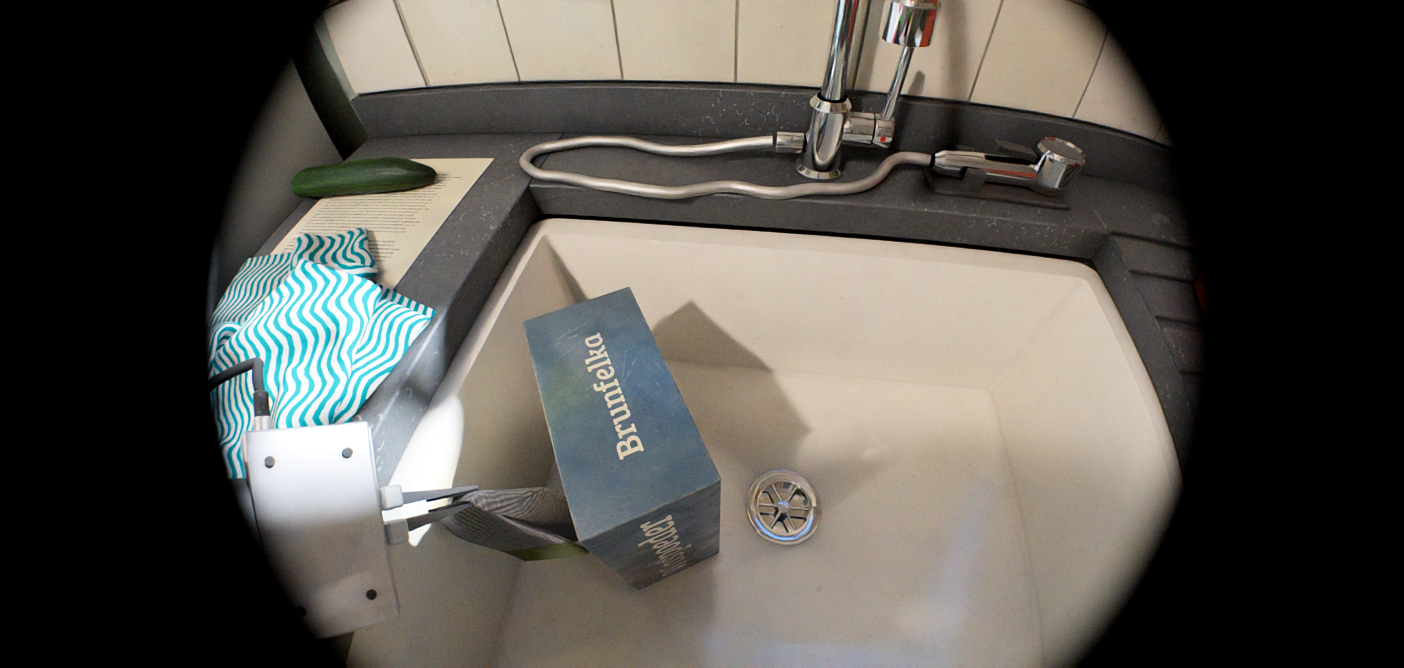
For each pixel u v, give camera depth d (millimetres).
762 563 479
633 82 497
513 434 451
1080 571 375
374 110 533
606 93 494
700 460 299
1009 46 400
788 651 423
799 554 483
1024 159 420
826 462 551
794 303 519
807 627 436
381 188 454
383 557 223
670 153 488
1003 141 425
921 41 181
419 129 553
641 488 287
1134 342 374
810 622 439
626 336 367
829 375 625
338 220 445
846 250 455
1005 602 438
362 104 526
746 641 430
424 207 450
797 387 620
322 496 209
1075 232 419
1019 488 505
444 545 342
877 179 439
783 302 520
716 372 638
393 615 215
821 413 594
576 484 289
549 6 431
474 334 394
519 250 465
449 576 348
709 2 415
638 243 477
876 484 531
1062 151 409
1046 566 429
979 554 473
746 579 468
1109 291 410
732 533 500
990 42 401
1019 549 472
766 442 569
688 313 559
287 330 305
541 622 441
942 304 489
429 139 551
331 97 536
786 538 494
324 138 523
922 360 572
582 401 329
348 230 432
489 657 408
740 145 462
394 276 384
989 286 458
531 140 533
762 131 509
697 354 628
